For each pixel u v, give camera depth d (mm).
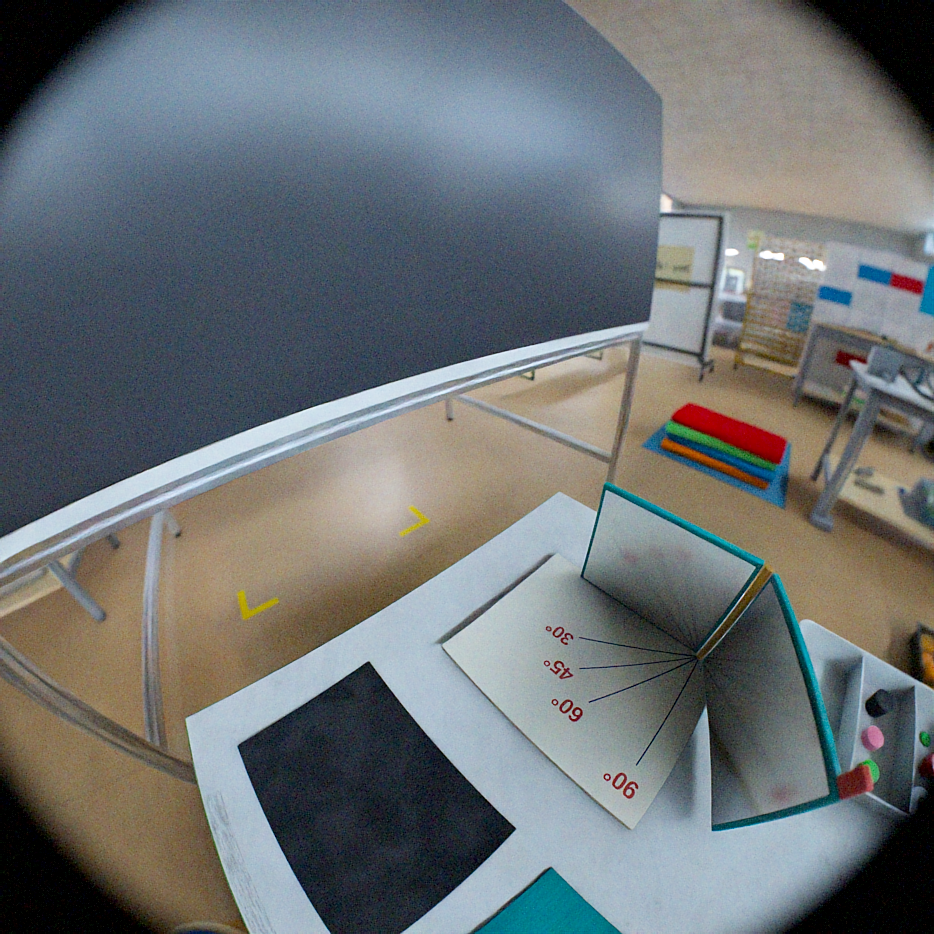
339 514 1492
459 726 309
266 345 361
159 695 551
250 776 237
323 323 400
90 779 397
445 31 293
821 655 286
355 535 1370
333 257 372
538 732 289
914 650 519
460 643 391
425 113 349
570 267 686
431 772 263
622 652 360
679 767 238
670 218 2828
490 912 148
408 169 378
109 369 244
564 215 610
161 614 946
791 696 160
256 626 962
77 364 217
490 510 1488
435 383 572
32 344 175
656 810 207
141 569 1126
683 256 2915
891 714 182
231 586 1103
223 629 935
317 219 337
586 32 419
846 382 2329
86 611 879
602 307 837
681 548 319
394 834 208
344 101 282
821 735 117
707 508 1389
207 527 1400
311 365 411
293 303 363
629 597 403
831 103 2503
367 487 1675
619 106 578
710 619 310
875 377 885
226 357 333
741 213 11345
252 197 278
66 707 262
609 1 2214
